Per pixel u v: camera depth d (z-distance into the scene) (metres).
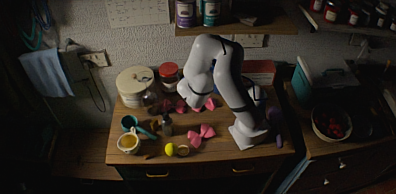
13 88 1.083
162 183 1.598
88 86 1.292
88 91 1.357
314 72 1.069
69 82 1.208
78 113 1.500
